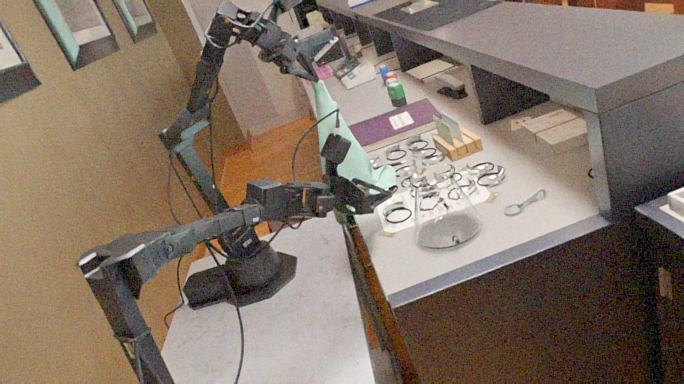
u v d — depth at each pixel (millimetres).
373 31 2355
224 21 902
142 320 604
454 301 750
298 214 884
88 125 2309
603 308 798
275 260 1284
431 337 771
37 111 1928
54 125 2012
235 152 4937
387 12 1944
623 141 687
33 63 2035
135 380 1884
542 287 764
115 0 3373
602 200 743
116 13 3344
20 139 1751
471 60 1065
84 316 1725
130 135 2766
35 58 2066
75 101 2273
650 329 831
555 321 794
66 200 1890
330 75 2402
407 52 1952
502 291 756
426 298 741
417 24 1485
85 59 2514
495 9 1314
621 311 806
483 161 1078
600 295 787
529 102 1235
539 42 917
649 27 785
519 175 974
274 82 5175
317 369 953
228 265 1264
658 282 750
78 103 2294
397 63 2153
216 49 961
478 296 753
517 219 848
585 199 832
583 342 820
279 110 5293
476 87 1201
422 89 1694
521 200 895
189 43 4508
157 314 2266
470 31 1188
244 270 1234
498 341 793
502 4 1340
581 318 800
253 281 1246
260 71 5111
